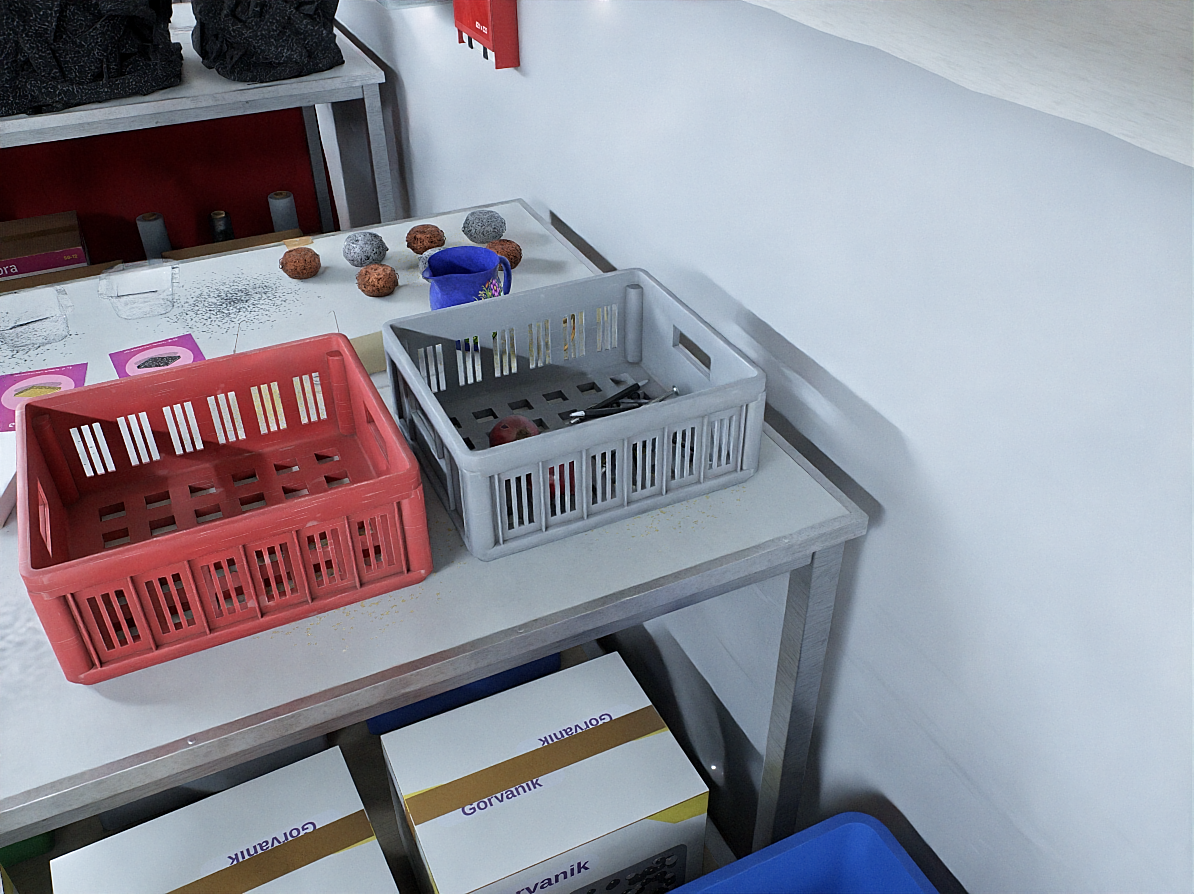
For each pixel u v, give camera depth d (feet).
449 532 3.587
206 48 8.223
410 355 3.976
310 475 3.796
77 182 10.780
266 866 4.499
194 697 2.991
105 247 11.247
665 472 3.563
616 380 4.369
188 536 2.873
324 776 4.880
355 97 8.292
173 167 11.124
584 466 3.384
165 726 2.905
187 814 4.716
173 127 10.871
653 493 3.620
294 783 4.849
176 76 8.040
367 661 3.100
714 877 3.907
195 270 5.300
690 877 5.169
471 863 4.505
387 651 3.132
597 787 4.820
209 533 2.897
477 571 3.422
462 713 5.183
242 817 4.702
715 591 3.576
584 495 3.455
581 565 3.443
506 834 4.621
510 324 4.099
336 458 3.949
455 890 4.402
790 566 3.687
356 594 3.247
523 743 5.029
